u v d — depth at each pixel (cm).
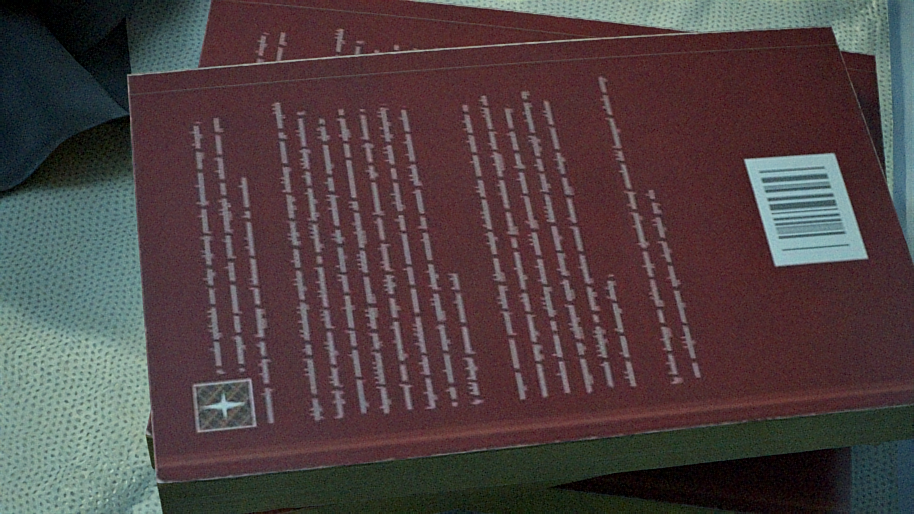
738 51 40.0
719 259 37.1
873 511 42.7
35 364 43.0
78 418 42.3
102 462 41.8
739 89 39.4
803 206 37.9
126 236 45.1
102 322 43.7
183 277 35.9
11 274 44.2
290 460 34.1
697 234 37.4
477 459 34.8
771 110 39.2
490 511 41.7
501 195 37.5
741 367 35.8
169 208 36.7
